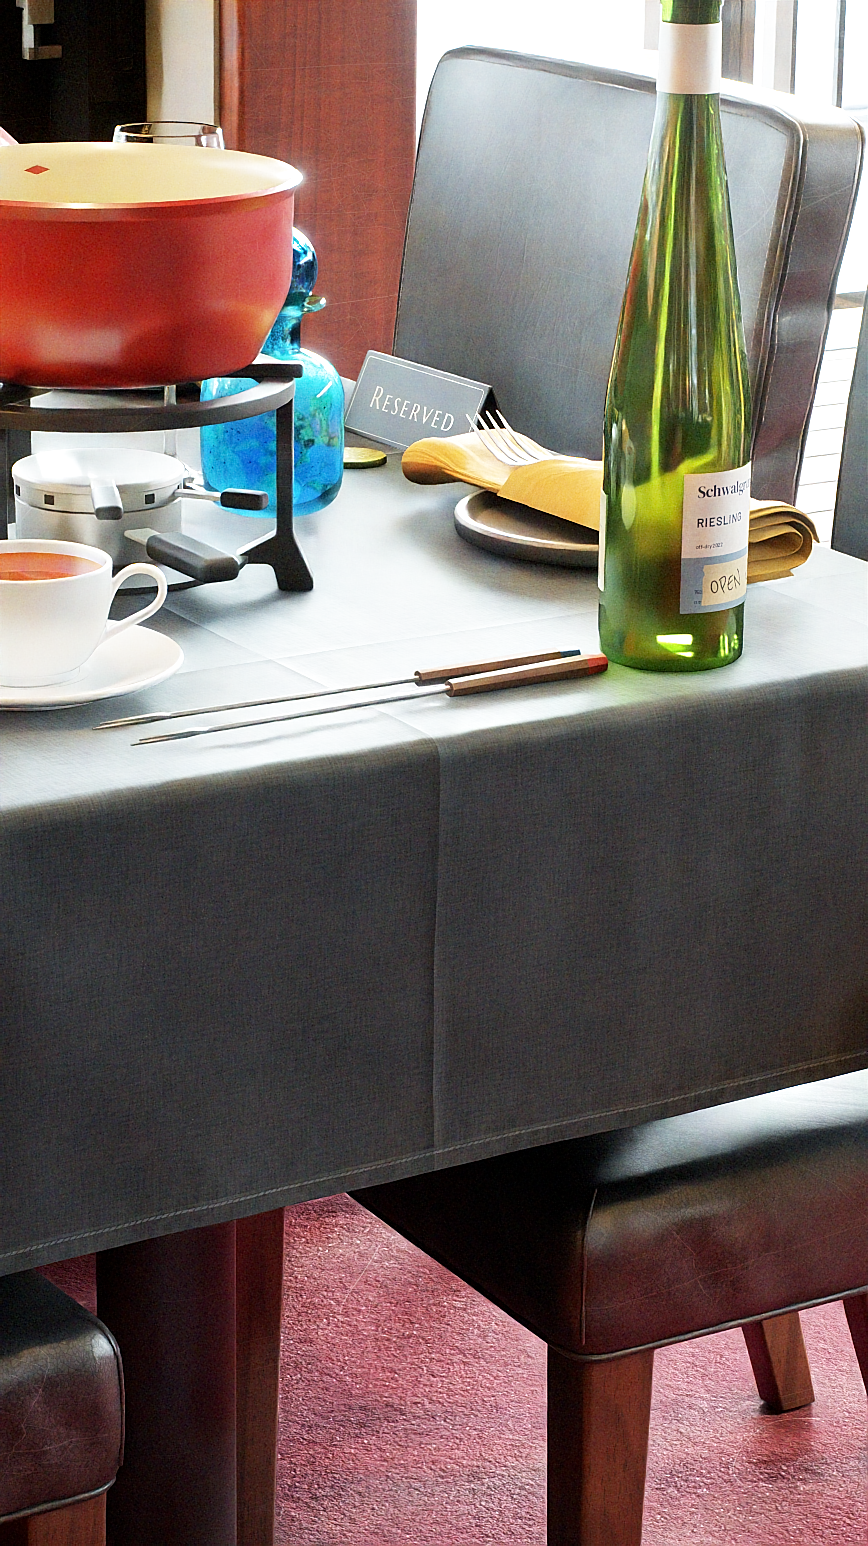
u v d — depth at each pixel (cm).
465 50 281.2
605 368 264.4
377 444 236.2
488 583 204.3
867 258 747.6
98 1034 171.1
